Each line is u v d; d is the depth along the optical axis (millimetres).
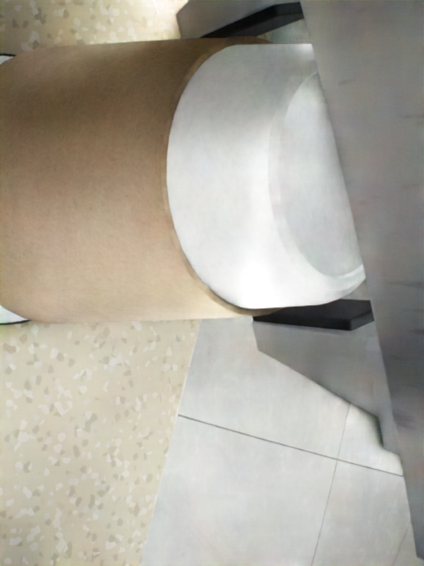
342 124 95
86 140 136
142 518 246
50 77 149
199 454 1316
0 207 149
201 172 123
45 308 164
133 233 133
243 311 142
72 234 141
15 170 146
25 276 155
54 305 161
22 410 215
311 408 1527
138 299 145
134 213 131
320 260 131
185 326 258
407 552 1818
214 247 127
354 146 95
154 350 249
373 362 122
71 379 227
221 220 124
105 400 236
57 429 224
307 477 1525
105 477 236
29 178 143
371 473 1686
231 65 128
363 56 89
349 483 1627
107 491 236
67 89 144
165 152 126
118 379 239
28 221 146
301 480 1511
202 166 123
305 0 94
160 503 1256
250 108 120
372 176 94
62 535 224
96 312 158
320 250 131
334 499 1591
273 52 127
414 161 87
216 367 1341
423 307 93
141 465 246
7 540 211
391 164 90
